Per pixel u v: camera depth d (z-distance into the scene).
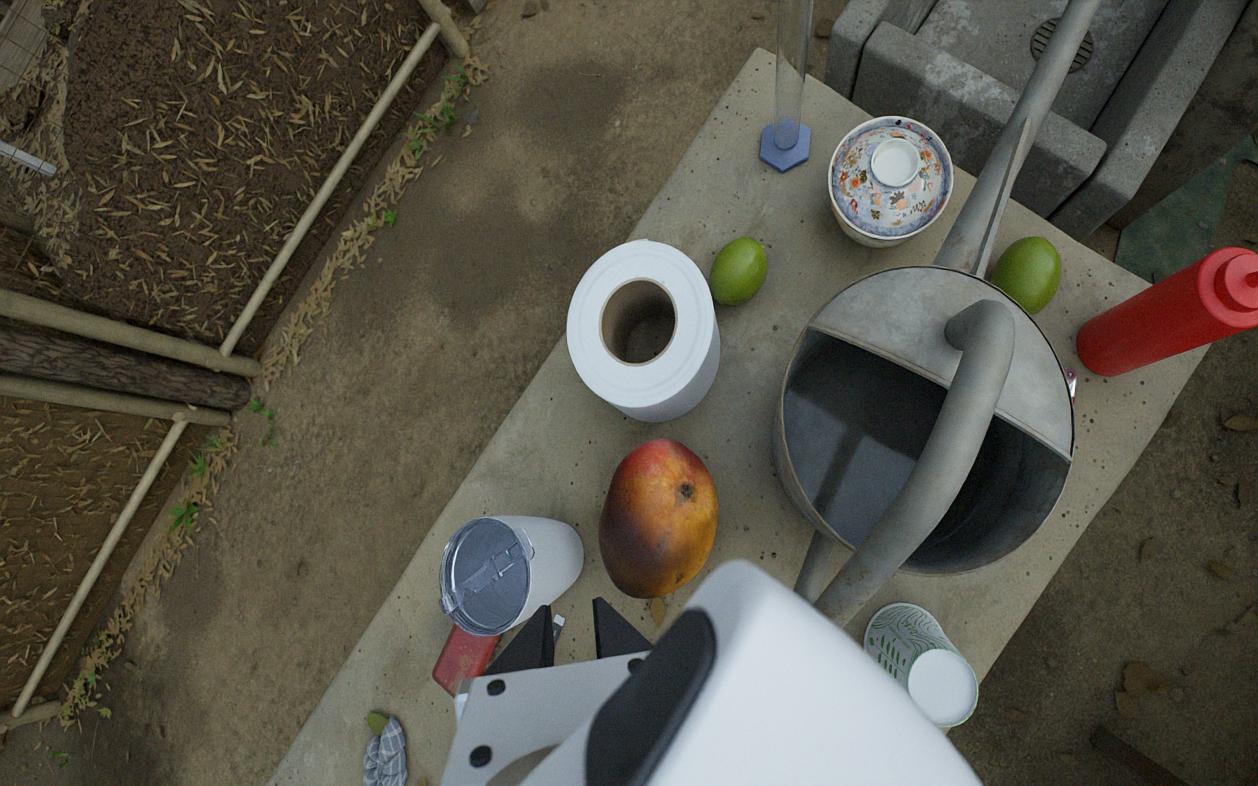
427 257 1.506
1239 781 0.866
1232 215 1.002
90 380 1.202
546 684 0.162
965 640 0.486
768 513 0.550
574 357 0.520
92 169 1.053
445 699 0.612
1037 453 0.348
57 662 1.598
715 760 0.072
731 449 0.570
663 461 0.477
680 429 0.588
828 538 0.479
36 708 1.575
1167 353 0.404
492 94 1.537
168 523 1.612
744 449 0.566
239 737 1.434
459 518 0.643
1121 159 0.668
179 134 1.146
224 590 1.521
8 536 1.286
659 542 0.454
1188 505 0.954
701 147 0.634
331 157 1.477
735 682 0.075
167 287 1.302
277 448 1.545
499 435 0.645
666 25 1.421
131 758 1.530
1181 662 0.920
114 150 1.067
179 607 1.559
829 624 0.086
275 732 1.404
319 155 1.446
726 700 0.074
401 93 1.529
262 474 1.547
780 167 0.597
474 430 1.382
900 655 0.425
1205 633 0.915
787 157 0.593
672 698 0.080
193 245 1.304
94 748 1.578
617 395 0.502
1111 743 0.888
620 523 0.468
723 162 0.624
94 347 1.204
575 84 1.465
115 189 1.106
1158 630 0.937
